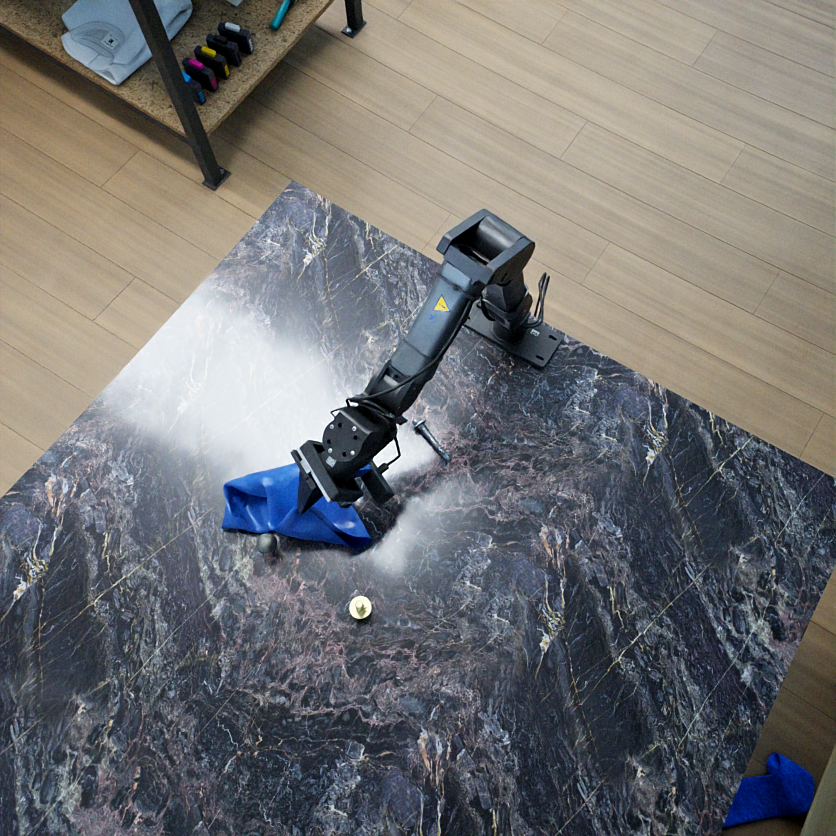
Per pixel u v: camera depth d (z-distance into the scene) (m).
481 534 1.329
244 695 1.234
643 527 1.337
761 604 1.292
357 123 2.655
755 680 1.250
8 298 2.391
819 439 2.242
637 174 2.584
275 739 1.211
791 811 1.882
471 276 1.045
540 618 1.279
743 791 1.906
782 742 1.952
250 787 1.189
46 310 2.378
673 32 2.801
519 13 2.835
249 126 2.644
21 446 2.218
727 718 1.229
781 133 2.641
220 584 1.296
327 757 1.202
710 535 1.333
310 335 1.471
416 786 1.189
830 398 2.289
